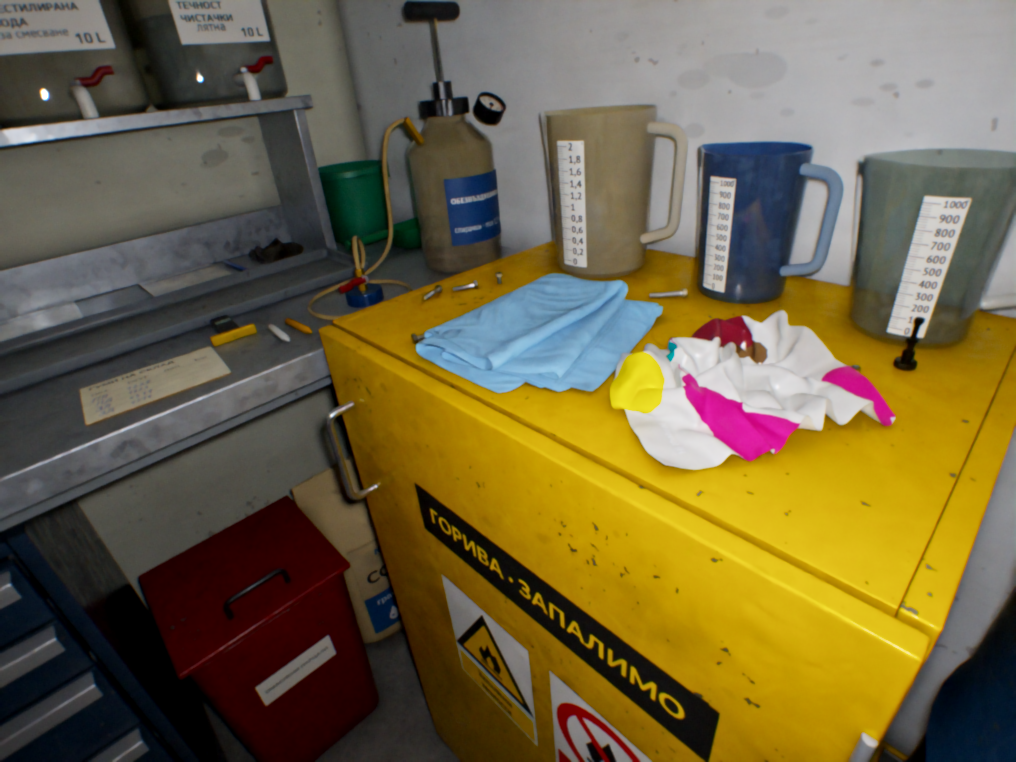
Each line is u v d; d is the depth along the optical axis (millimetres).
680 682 373
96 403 576
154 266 990
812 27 532
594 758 537
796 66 556
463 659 723
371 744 1096
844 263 601
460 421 453
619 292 562
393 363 524
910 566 270
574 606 438
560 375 448
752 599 291
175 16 720
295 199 1050
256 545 994
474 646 666
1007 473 565
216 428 651
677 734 402
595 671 459
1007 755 349
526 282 686
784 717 309
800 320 529
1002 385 404
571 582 427
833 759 294
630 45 678
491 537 501
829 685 275
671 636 358
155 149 954
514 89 844
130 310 820
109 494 1084
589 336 491
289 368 637
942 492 313
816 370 433
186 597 899
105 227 940
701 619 329
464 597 619
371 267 862
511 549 481
